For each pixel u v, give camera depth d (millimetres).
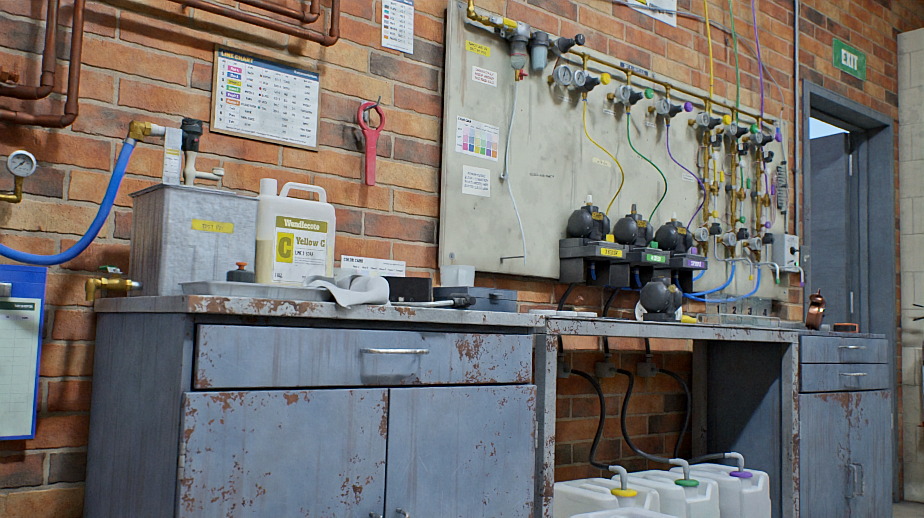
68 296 1779
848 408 3037
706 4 3402
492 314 1828
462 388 1778
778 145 3632
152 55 1920
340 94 2245
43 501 1729
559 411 2734
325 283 1671
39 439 1730
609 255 2620
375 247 2295
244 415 1456
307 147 2165
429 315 1715
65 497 1757
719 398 3045
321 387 1580
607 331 2187
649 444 3029
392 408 1659
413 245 2379
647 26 3139
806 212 3831
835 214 4607
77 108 1725
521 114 2621
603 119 2878
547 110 2699
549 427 2031
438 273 2434
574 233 2671
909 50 4546
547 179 2683
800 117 3861
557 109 2730
